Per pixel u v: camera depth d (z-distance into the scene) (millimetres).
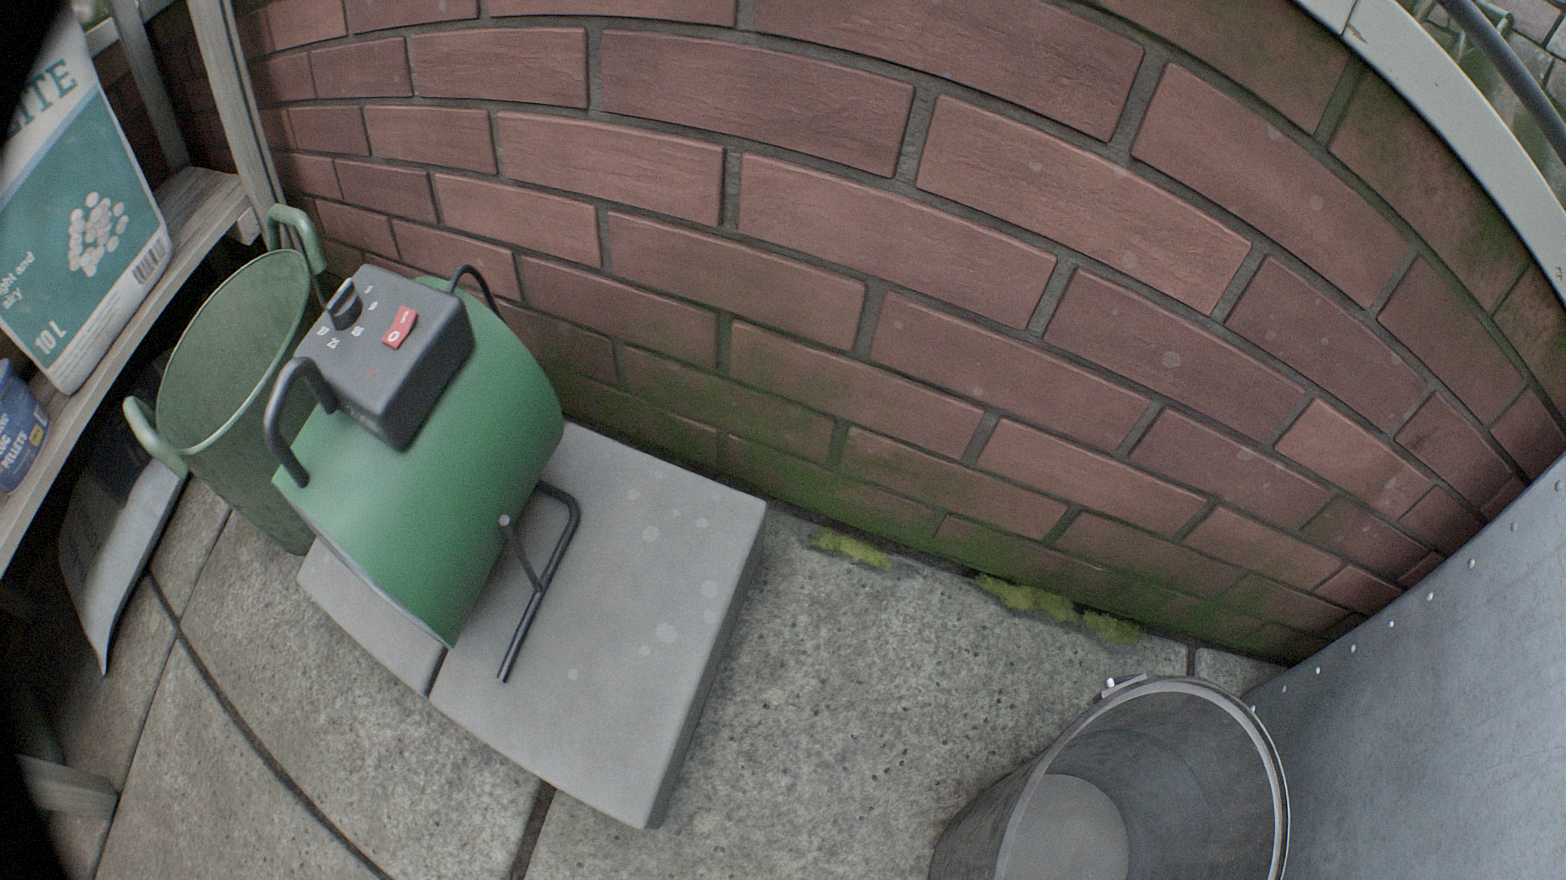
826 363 495
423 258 549
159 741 269
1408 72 155
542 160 411
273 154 477
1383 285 262
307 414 420
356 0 294
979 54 280
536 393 379
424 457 298
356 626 399
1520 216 151
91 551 272
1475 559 270
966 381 463
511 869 404
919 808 509
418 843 378
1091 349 402
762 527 561
